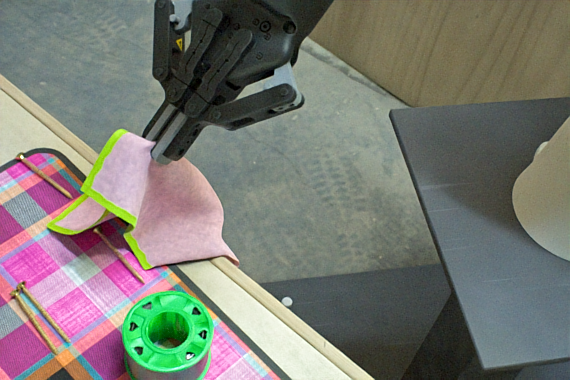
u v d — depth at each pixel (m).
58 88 1.697
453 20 1.557
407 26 1.645
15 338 0.562
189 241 0.612
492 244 0.862
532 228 0.869
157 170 0.561
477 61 1.577
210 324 0.541
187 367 0.521
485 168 0.925
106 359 0.561
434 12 1.576
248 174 1.621
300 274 1.496
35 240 0.610
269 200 1.588
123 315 0.582
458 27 1.559
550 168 0.838
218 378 0.562
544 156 0.865
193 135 0.548
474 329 0.798
